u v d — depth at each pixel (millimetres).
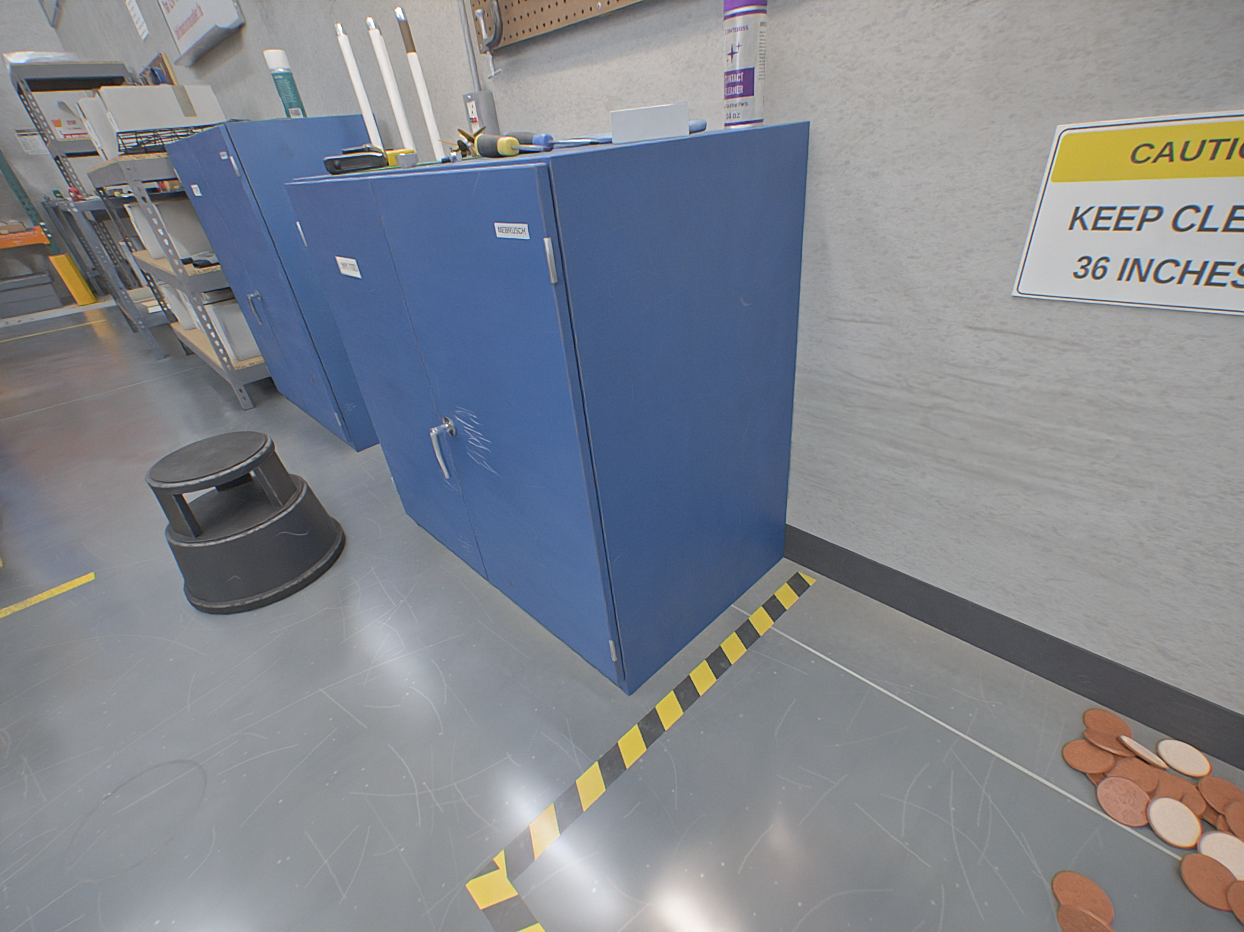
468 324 868
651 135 798
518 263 704
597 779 962
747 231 889
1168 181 664
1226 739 872
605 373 775
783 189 918
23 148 5695
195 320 3201
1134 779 854
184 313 3279
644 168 707
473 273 792
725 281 891
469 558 1386
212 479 1307
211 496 1534
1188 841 795
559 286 678
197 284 2381
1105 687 967
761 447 1141
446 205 766
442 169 771
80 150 3908
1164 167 662
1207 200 649
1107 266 733
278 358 2353
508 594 1290
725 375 974
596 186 666
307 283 1841
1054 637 995
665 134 797
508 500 1052
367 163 1093
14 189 5077
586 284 703
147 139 2206
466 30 1365
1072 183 723
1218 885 748
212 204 2013
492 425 962
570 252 671
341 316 1294
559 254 664
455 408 1045
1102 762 879
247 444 1431
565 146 979
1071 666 993
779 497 1272
